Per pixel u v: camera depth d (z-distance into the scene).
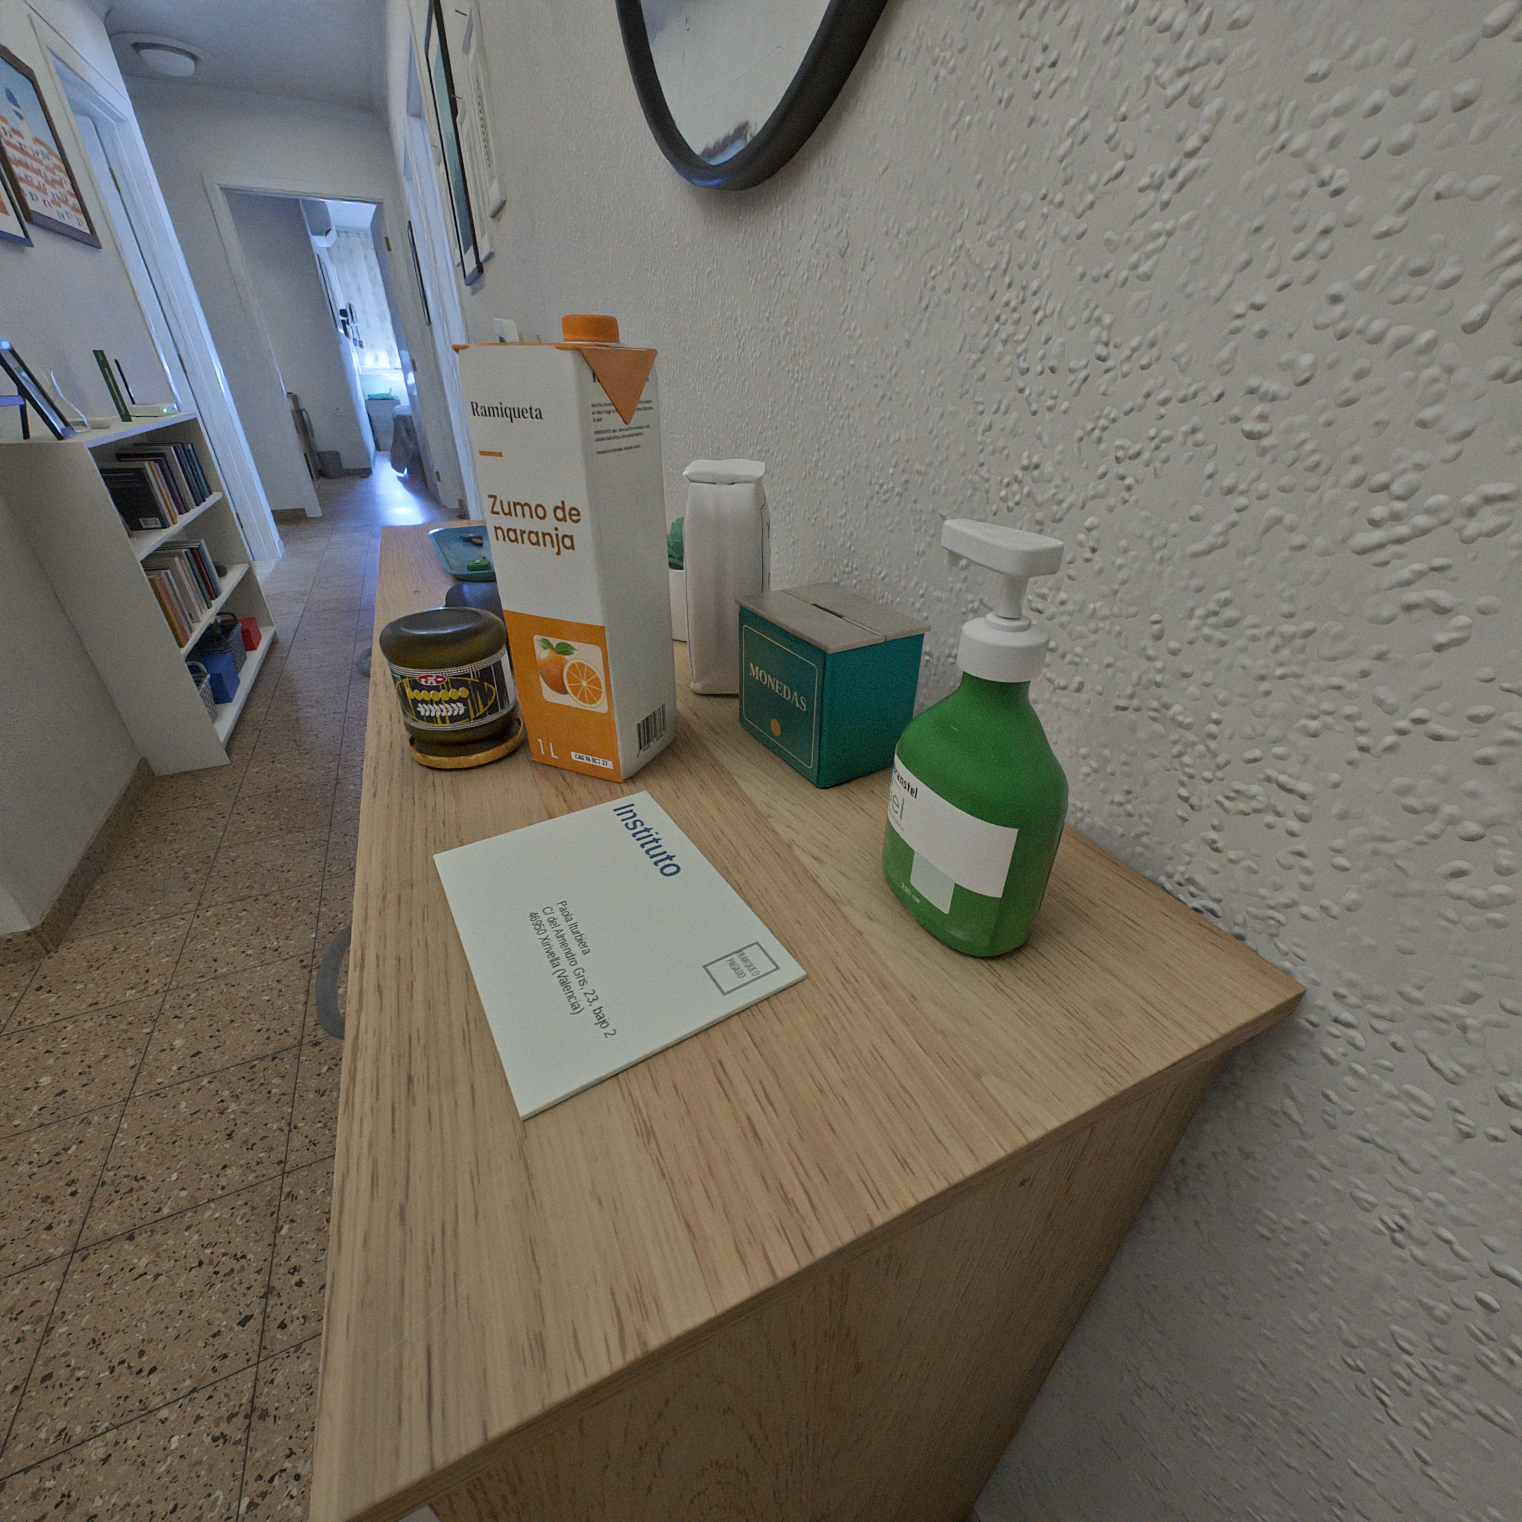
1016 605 0.239
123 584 1.768
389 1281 0.182
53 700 1.610
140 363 2.654
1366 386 0.226
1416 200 0.207
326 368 6.837
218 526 2.718
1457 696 0.222
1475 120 0.193
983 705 0.251
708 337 0.683
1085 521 0.334
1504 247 0.193
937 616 0.451
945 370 0.398
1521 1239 0.236
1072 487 0.337
